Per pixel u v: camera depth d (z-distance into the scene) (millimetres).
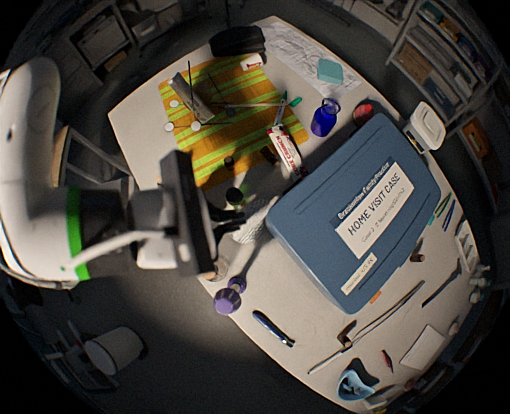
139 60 1690
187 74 591
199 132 532
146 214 217
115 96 1570
